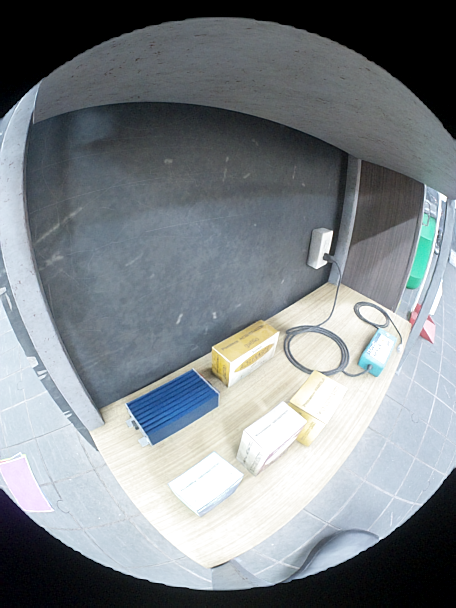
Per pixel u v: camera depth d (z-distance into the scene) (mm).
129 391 481
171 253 407
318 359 549
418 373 706
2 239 160
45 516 203
